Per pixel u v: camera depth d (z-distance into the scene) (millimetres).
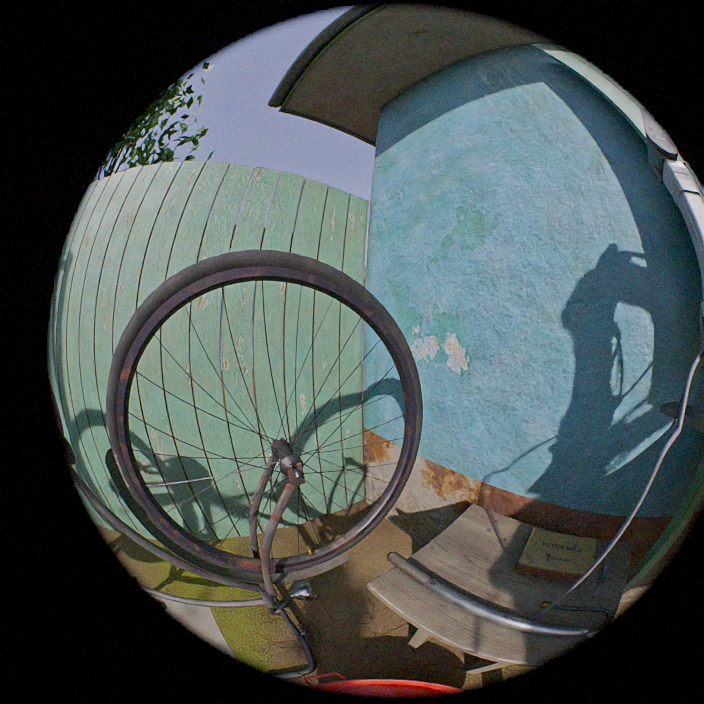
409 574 249
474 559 282
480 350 526
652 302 201
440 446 618
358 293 396
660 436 169
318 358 774
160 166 206
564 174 294
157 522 109
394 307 762
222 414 535
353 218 824
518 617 96
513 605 135
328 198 732
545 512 355
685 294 120
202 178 370
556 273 370
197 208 399
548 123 256
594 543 174
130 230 218
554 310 383
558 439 368
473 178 490
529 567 202
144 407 331
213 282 226
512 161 388
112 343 237
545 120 257
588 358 328
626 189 178
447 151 539
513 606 133
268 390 651
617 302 270
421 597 200
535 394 419
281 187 594
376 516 454
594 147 191
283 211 622
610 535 188
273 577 251
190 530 353
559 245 354
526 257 419
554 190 329
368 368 881
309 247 711
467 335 554
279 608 226
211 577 140
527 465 417
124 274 245
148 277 326
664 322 180
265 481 332
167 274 378
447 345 602
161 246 339
